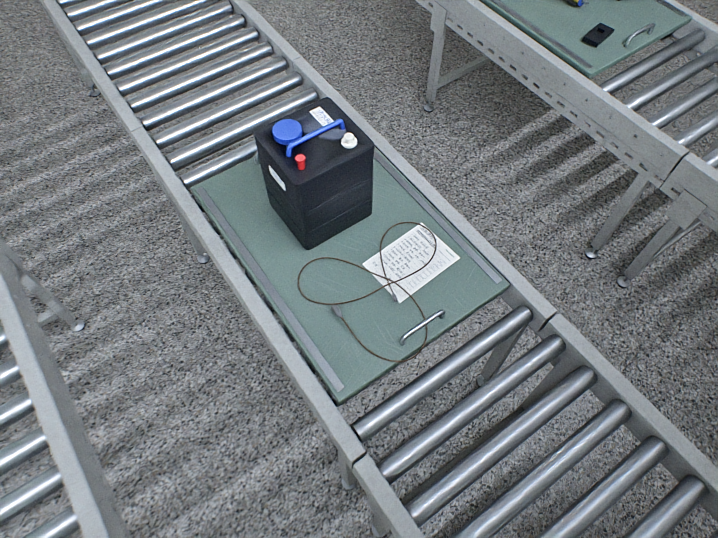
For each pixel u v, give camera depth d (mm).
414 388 1215
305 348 1241
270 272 1350
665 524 1069
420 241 1397
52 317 1845
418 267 1355
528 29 1867
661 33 1849
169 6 1985
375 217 1440
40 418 1171
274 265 1361
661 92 1750
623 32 1853
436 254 1376
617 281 2061
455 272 1348
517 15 1903
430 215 1440
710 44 1905
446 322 1275
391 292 1318
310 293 1318
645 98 1722
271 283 1333
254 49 1855
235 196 1480
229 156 1593
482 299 1307
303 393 1235
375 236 1407
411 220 1434
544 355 1259
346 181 1252
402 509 1071
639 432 1210
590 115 1766
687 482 1116
